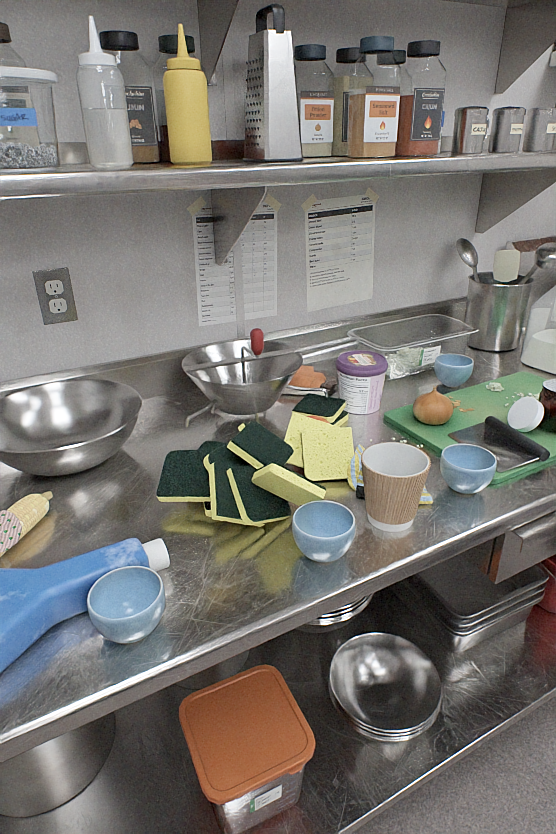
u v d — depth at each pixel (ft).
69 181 2.668
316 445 3.175
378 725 3.993
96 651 2.142
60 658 2.116
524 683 4.416
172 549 2.667
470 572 5.221
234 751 3.347
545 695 4.322
